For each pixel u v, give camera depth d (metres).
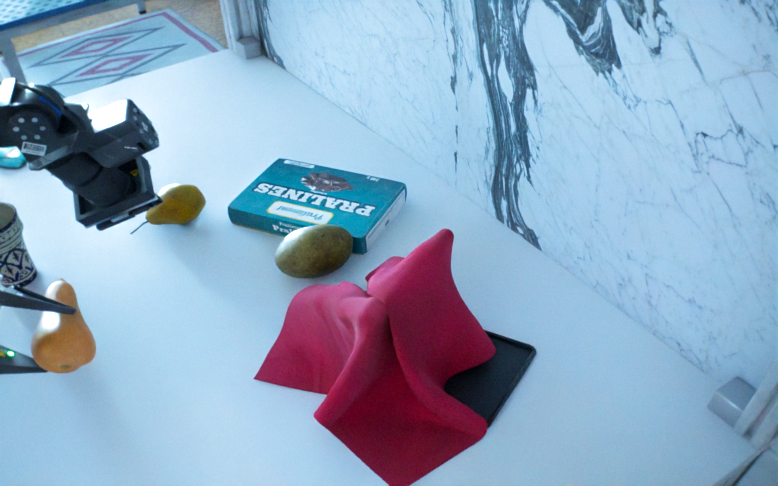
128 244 1.016
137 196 0.874
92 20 4.004
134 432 0.764
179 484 0.712
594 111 0.754
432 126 1.049
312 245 0.901
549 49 0.766
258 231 1.024
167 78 1.415
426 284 0.741
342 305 0.747
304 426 0.765
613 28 0.674
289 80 1.374
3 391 0.812
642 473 0.692
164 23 3.853
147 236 1.028
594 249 0.864
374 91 1.146
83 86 3.316
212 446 0.748
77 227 1.053
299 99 1.313
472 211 1.036
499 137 0.923
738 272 0.680
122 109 0.800
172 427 0.769
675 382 0.780
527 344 0.828
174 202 1.004
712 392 0.764
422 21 0.942
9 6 2.207
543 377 0.799
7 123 0.745
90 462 0.734
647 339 0.832
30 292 0.731
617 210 0.796
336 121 1.246
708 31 0.581
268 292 0.928
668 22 0.613
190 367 0.835
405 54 1.017
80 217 0.883
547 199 0.899
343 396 0.699
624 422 0.744
